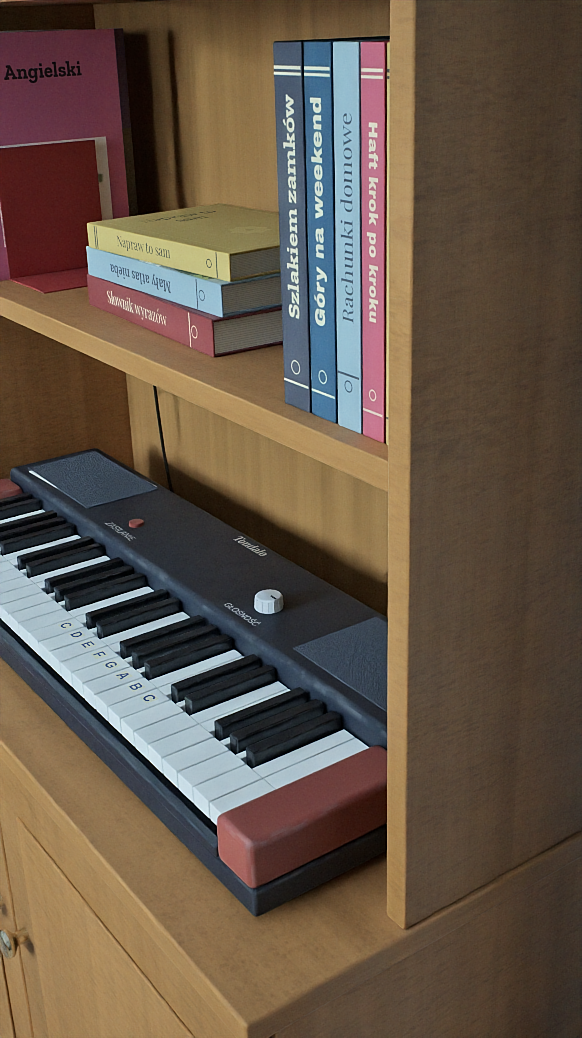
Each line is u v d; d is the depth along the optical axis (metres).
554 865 0.895
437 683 0.755
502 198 0.657
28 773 1.002
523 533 0.758
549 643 0.810
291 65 0.708
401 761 0.765
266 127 1.158
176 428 1.477
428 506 0.700
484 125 0.633
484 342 0.684
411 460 0.680
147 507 1.319
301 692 0.973
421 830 0.793
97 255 1.057
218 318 0.913
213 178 1.260
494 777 0.822
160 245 0.971
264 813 0.829
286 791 0.852
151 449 1.551
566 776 0.873
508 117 0.641
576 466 0.768
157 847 0.907
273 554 1.195
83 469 1.432
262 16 1.118
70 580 1.190
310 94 0.700
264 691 0.997
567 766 0.870
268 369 0.887
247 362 0.906
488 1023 0.918
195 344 0.940
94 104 1.215
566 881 0.919
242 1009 0.757
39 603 1.159
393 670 0.746
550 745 0.849
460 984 0.878
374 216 0.680
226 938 0.816
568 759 0.868
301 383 0.786
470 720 0.787
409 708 0.747
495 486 0.728
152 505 1.324
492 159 0.644
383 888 0.857
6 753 1.038
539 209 0.676
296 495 1.284
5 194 1.185
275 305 0.940
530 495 0.750
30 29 1.347
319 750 0.915
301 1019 0.782
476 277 0.664
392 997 0.833
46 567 1.223
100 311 1.077
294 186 0.736
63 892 1.009
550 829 0.883
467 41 0.609
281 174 0.745
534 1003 0.949
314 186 0.720
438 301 0.653
